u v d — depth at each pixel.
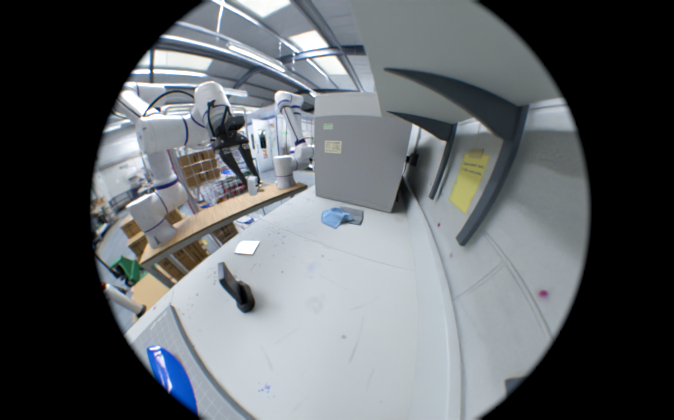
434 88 0.094
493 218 0.126
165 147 0.130
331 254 0.371
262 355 0.122
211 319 0.142
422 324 0.173
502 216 0.108
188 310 0.130
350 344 0.165
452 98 0.090
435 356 0.094
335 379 0.107
